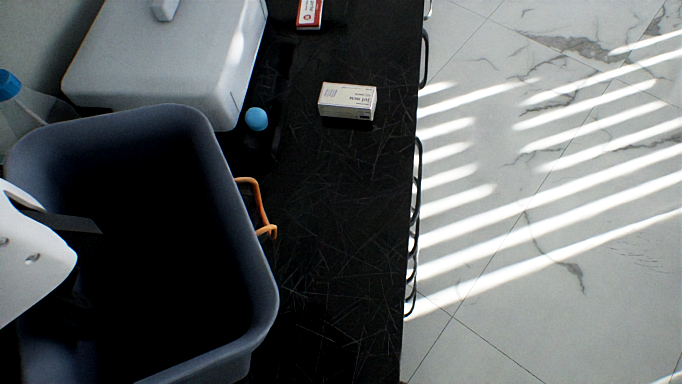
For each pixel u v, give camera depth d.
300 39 0.824
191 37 0.646
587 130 1.771
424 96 1.876
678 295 1.452
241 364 0.337
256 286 0.298
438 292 1.479
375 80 0.771
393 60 0.792
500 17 2.091
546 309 1.443
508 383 1.342
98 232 0.234
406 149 0.702
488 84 1.898
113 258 0.420
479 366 1.367
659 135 1.751
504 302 1.457
